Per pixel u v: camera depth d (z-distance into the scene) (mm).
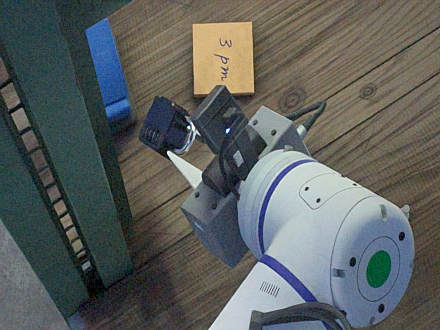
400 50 1553
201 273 1495
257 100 1540
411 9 1564
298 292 1111
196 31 1548
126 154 1526
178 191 1516
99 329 1481
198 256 1499
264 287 1121
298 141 1288
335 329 1028
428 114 1535
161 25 1561
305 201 1154
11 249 2501
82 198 1151
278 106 1538
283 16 1563
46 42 825
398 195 1514
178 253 1500
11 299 2480
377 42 1555
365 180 1518
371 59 1550
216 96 1214
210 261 1498
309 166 1196
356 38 1556
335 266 1102
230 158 1232
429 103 1538
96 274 1497
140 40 1557
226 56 1541
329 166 1522
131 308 1486
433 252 1499
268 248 1191
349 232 1101
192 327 1481
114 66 1488
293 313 1069
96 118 1144
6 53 847
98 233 1280
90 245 1300
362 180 1518
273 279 1121
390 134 1530
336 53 1552
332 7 1565
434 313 1483
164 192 1516
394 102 1540
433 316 1482
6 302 2479
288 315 1076
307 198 1155
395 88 1542
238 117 1182
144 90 1543
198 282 1492
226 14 1564
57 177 1118
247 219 1216
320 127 1532
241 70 1537
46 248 1219
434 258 1497
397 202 1512
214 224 1252
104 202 1201
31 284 2486
